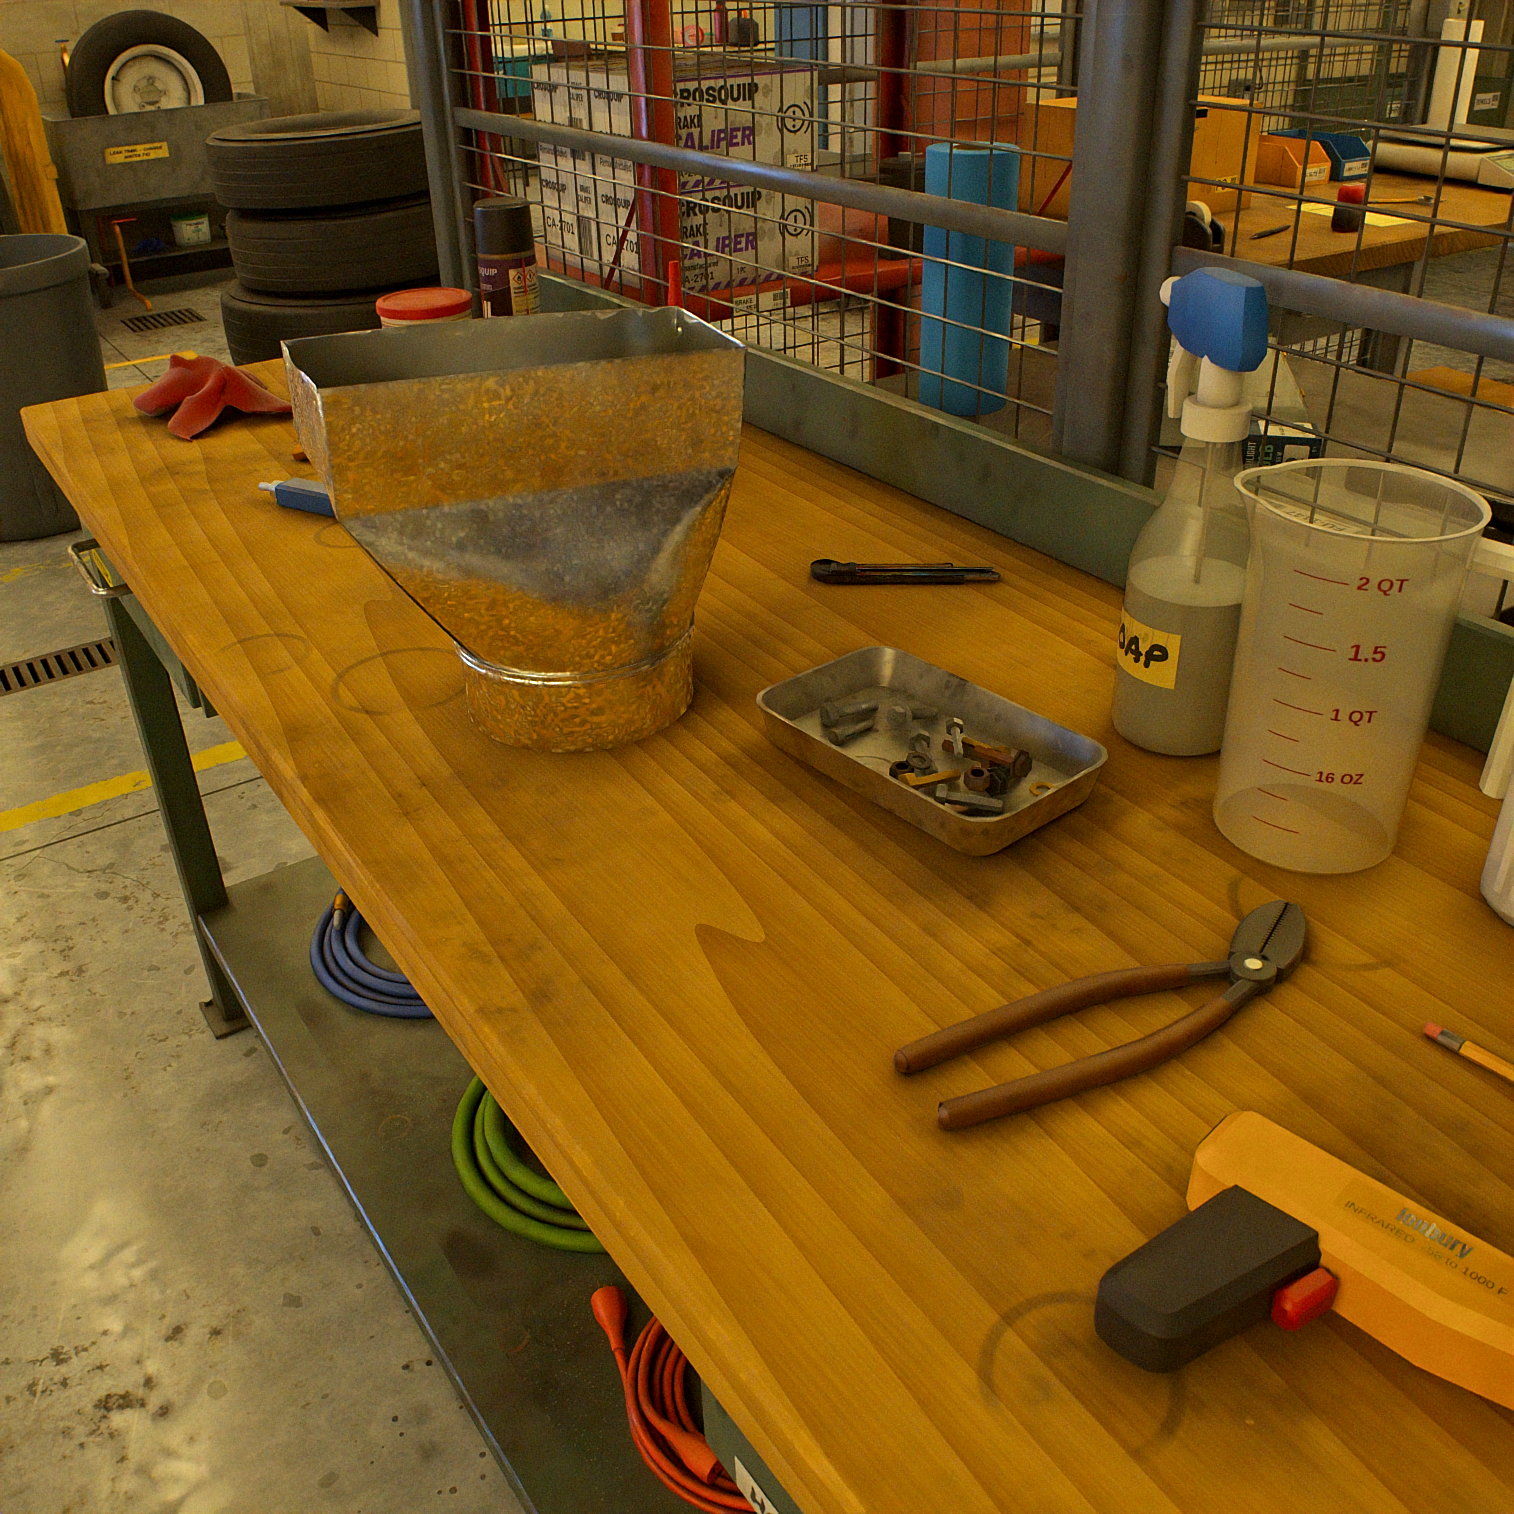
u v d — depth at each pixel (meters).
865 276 1.906
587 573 0.841
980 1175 0.591
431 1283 1.388
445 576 0.810
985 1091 0.614
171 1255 1.665
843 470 1.340
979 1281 0.544
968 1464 0.478
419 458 0.786
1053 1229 0.565
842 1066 0.650
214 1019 2.024
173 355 1.538
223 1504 1.391
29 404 3.510
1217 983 0.693
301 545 1.210
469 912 0.756
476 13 1.845
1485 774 0.742
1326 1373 0.504
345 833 0.824
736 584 1.118
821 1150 0.605
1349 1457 0.475
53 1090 1.909
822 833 0.814
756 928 0.739
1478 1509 0.456
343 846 0.816
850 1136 0.612
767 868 0.786
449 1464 1.430
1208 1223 0.522
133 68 5.818
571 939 0.735
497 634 0.845
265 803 2.536
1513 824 0.698
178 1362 1.537
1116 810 0.828
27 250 3.756
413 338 0.862
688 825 0.824
